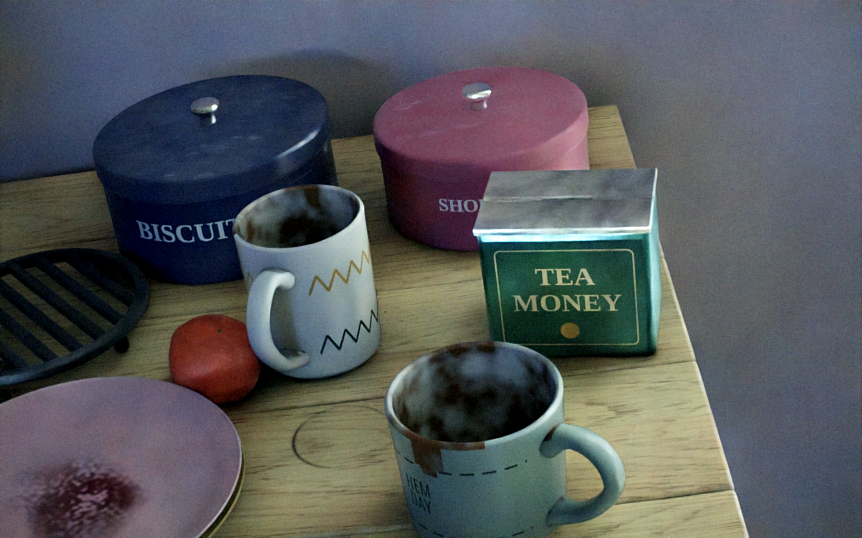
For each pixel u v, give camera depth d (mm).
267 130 1036
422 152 1002
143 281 1008
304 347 901
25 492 832
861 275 1315
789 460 1416
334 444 859
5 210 1171
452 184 1000
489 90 1037
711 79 1217
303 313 888
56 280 1033
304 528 798
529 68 1099
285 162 1007
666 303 941
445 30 1190
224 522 810
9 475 848
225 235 1011
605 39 1197
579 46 1200
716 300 1323
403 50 1197
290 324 894
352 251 885
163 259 1028
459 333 941
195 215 1002
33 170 1241
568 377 887
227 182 991
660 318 928
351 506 809
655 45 1201
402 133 1030
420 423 793
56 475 842
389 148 1018
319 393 904
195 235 1010
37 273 1076
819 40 1201
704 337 1342
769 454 1412
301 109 1060
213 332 887
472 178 992
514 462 724
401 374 773
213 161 1005
